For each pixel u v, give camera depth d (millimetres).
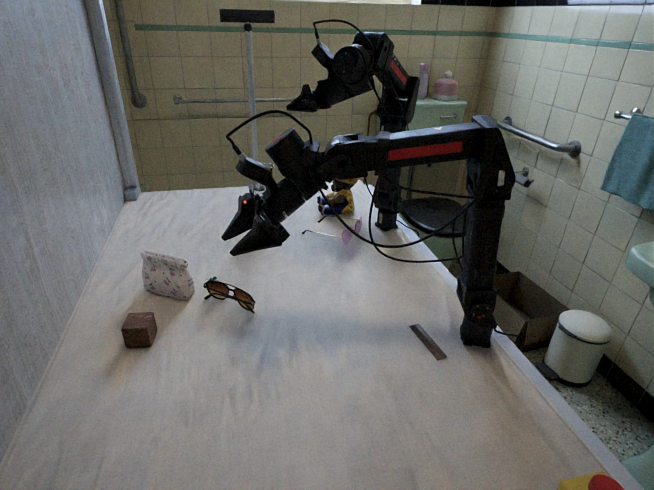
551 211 2051
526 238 2243
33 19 849
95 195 1140
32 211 774
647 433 1594
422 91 2334
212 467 614
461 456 639
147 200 1466
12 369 663
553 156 2008
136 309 932
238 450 638
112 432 660
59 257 875
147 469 609
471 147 655
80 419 680
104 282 1021
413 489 592
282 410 705
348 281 1051
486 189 670
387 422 689
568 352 1733
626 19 1593
